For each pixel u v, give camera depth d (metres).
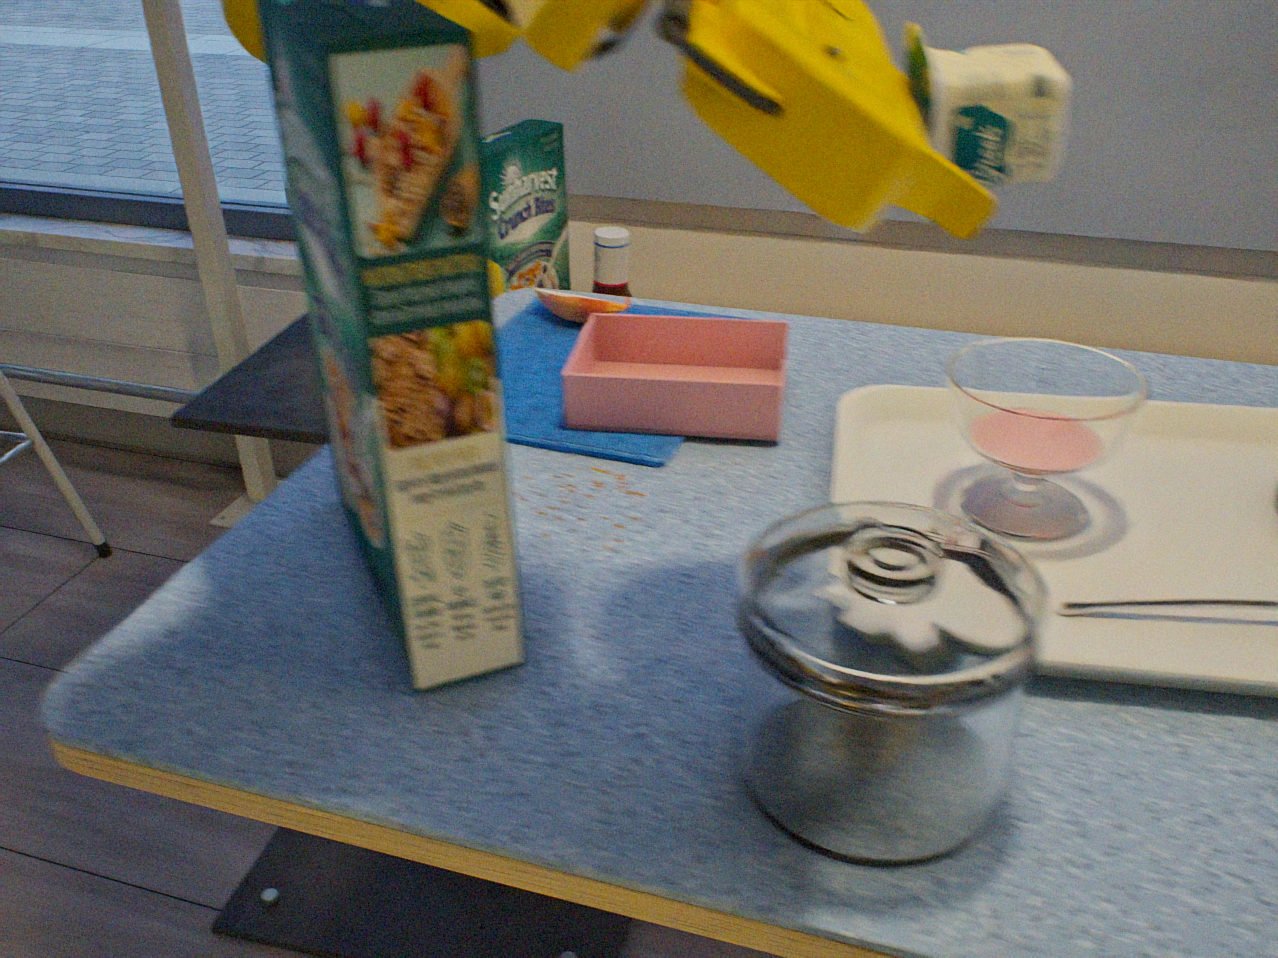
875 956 0.441
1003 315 1.629
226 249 1.916
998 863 0.467
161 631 0.607
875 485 0.719
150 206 2.116
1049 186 1.496
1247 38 1.360
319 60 0.421
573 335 0.926
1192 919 0.443
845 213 0.359
